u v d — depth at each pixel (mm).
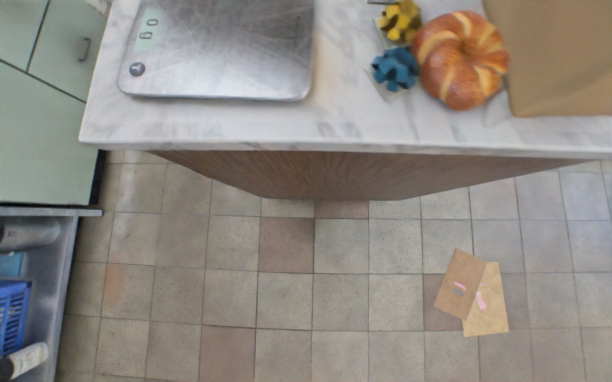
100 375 976
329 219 1088
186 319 1017
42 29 796
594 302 1001
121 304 1030
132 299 1034
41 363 851
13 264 895
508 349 974
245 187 630
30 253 928
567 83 160
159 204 1110
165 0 221
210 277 1048
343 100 217
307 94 219
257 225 1087
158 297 1035
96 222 1098
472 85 184
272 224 1087
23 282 878
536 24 179
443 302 1014
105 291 1041
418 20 205
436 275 1036
